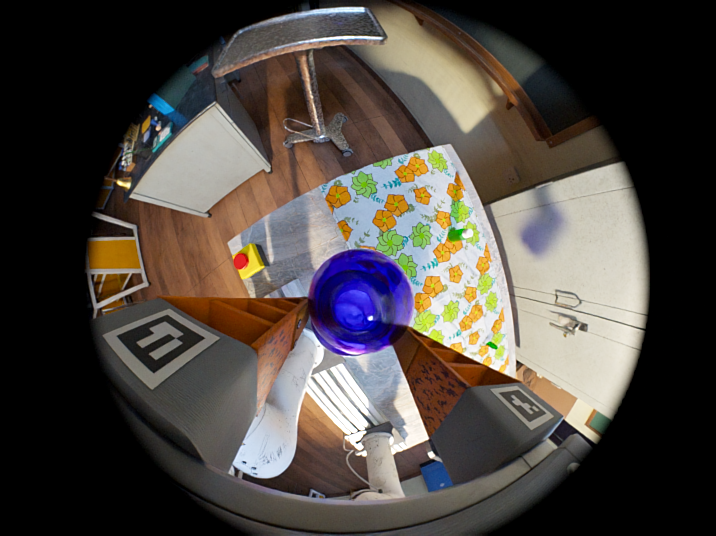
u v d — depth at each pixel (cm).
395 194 42.5
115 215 76.7
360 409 47.7
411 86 83.0
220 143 56.7
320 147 112.4
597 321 22.2
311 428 139.7
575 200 21.6
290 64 91.7
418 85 77.5
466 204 44.7
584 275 25.6
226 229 111.7
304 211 40.8
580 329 29.1
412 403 50.8
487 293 48.7
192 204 80.4
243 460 9.0
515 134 49.6
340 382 42.6
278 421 15.3
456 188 43.9
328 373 42.7
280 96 99.4
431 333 47.9
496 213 53.2
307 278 42.8
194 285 112.5
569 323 33.7
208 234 109.7
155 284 104.6
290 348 6.4
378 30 23.6
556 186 25.4
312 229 41.6
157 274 104.2
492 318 50.1
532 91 25.5
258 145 85.7
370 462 35.4
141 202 88.4
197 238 108.5
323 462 149.4
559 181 23.7
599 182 12.9
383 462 34.4
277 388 20.3
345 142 104.6
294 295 39.6
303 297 8.7
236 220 112.0
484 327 50.1
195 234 107.7
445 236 45.1
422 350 6.7
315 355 36.9
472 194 44.6
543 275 42.1
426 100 83.6
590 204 17.7
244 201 111.0
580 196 19.7
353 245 42.9
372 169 40.9
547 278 40.6
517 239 48.7
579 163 28.0
